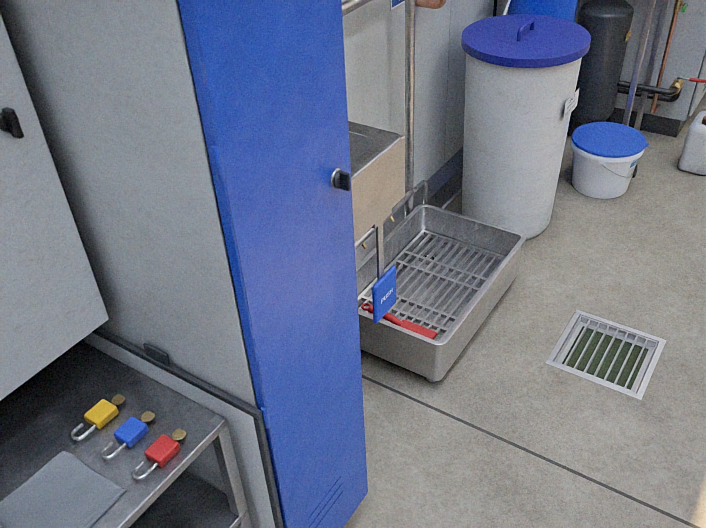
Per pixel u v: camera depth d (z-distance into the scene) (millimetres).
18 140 1013
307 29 966
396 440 2015
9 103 984
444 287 2464
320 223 1157
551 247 2709
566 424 2034
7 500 1065
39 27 952
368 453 1984
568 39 2360
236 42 855
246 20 858
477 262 2568
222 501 1390
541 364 2225
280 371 1197
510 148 2476
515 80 2315
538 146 2470
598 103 3167
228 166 914
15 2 951
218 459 1266
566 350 2306
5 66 962
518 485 1880
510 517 1806
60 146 1093
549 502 1836
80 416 1229
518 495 1856
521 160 2500
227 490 1322
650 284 2509
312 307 1222
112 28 868
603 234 2761
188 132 896
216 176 913
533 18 2538
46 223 1097
